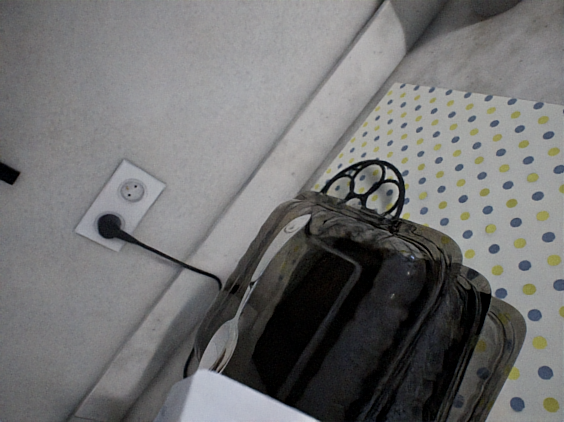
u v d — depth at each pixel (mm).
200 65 586
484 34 570
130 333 736
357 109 706
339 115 696
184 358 730
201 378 95
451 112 539
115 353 741
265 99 650
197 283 724
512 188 412
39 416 731
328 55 662
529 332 331
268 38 610
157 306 710
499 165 439
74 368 718
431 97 586
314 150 705
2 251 581
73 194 589
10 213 564
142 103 575
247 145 672
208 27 568
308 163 712
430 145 537
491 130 472
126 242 657
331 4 626
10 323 632
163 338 746
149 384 778
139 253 675
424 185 508
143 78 562
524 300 347
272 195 710
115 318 709
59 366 703
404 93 642
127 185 616
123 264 671
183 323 750
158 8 531
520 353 328
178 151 628
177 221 679
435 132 542
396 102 646
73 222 607
